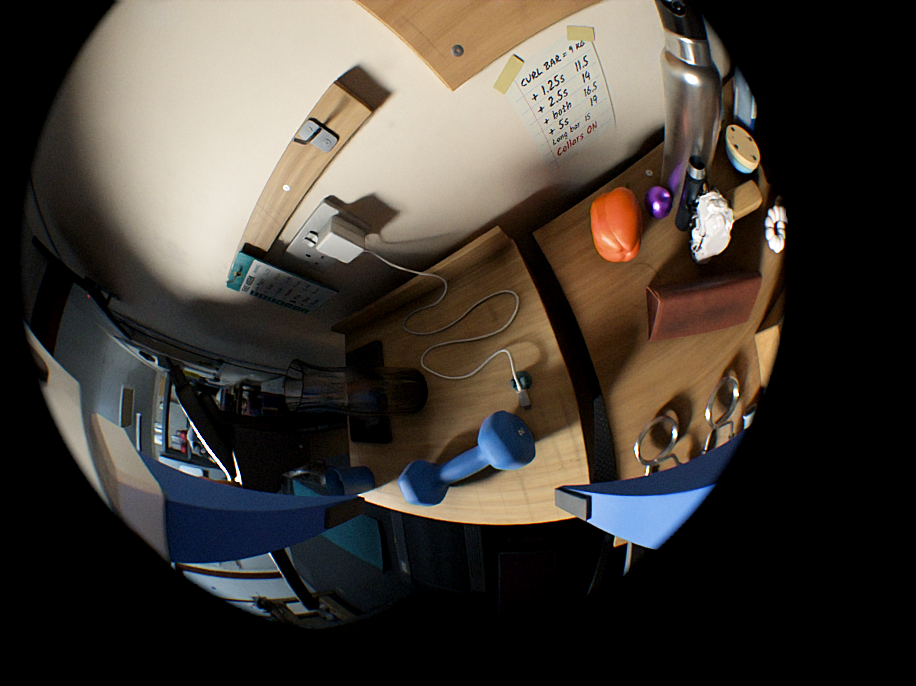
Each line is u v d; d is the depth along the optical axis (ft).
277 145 0.708
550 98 0.631
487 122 0.734
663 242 0.534
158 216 0.783
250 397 6.202
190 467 3.738
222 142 0.632
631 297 0.601
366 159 0.823
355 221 1.032
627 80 0.479
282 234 1.071
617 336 0.597
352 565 2.352
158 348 3.419
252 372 4.190
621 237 0.557
